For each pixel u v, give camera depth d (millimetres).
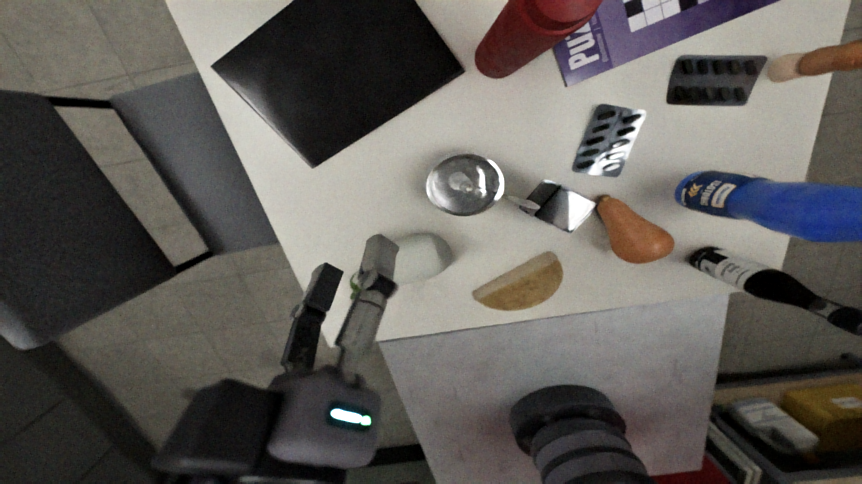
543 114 379
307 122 371
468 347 551
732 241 451
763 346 1482
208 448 84
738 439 1219
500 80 363
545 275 438
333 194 418
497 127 385
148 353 1470
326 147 383
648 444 664
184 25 339
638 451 673
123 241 572
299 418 94
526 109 376
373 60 345
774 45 351
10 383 1213
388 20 330
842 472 1068
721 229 443
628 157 401
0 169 445
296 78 352
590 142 386
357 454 98
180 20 337
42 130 501
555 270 435
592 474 451
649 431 647
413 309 496
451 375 578
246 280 1312
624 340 547
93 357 1478
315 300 175
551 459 503
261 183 411
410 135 388
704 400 610
